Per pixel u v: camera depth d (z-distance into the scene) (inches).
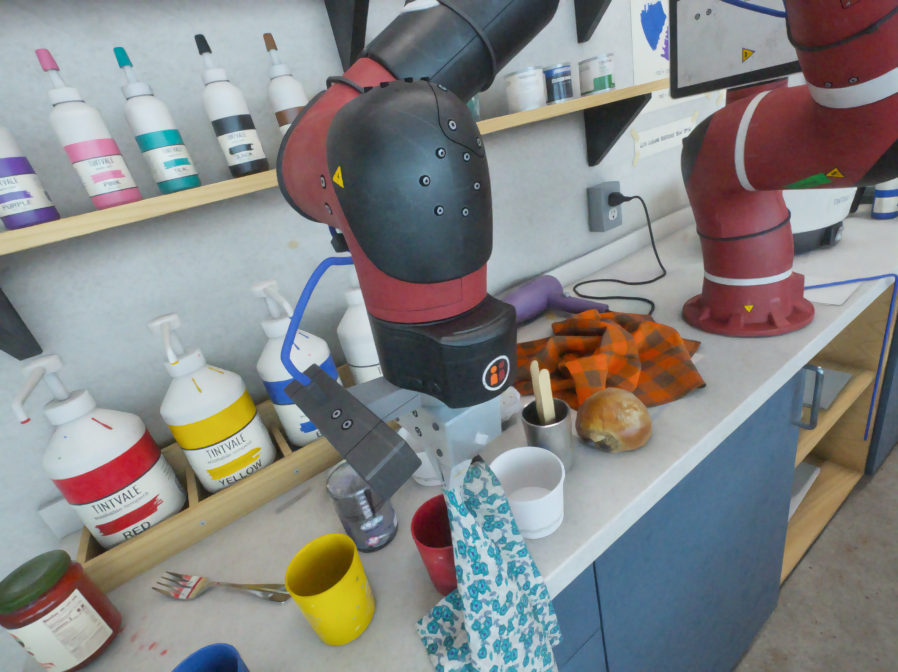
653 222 52.63
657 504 24.11
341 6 27.05
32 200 19.81
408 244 9.21
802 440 41.86
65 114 19.15
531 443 22.19
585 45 41.20
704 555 29.59
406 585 18.84
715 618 33.78
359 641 17.10
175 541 23.35
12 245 17.61
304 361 25.64
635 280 43.78
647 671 28.78
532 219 42.53
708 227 30.02
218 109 22.21
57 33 22.37
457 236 9.42
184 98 25.77
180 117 25.88
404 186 8.75
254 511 25.28
